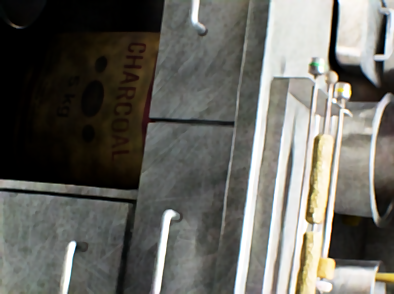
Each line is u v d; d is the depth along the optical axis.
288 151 1.424
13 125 1.891
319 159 1.394
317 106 1.480
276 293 1.423
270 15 1.330
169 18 1.426
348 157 1.543
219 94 1.364
